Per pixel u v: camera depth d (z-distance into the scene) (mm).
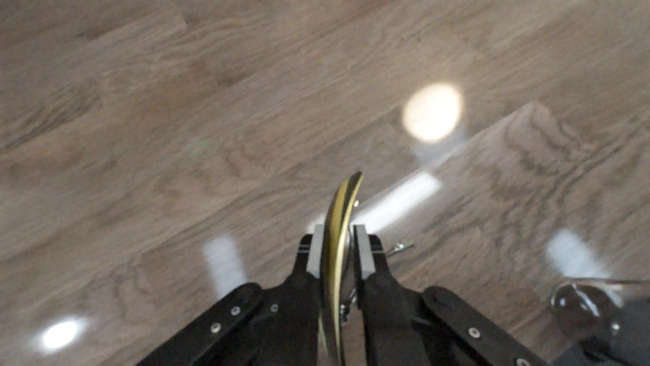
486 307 126
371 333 58
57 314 146
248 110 189
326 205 154
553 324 120
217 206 162
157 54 223
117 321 141
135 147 186
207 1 245
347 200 113
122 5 257
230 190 165
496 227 139
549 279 127
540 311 123
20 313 149
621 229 133
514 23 194
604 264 127
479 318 63
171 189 170
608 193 140
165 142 185
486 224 141
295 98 188
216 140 181
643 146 148
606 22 185
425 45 195
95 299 147
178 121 192
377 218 148
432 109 172
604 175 144
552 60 178
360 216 150
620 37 179
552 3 198
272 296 78
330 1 226
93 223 166
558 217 138
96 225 165
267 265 144
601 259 128
